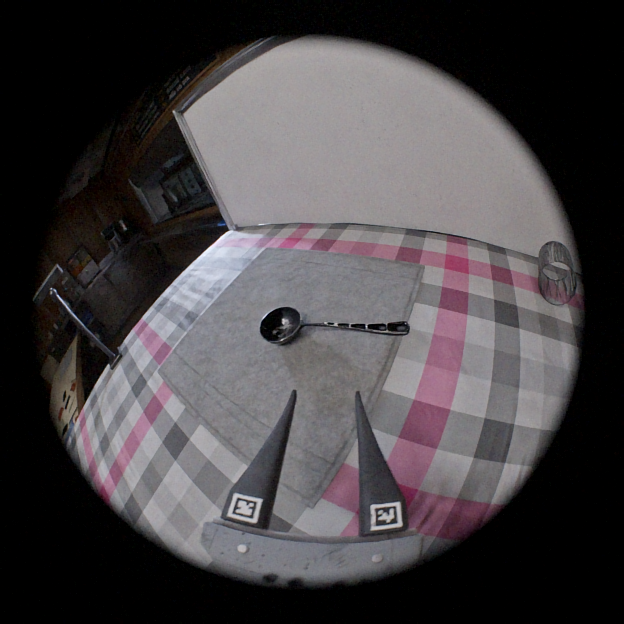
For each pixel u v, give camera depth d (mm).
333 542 69
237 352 359
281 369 314
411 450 190
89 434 306
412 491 157
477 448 158
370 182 428
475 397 199
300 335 346
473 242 373
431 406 216
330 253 473
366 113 296
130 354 467
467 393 207
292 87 295
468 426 180
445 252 378
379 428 221
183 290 584
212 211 1584
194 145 529
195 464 237
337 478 194
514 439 138
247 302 442
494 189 266
